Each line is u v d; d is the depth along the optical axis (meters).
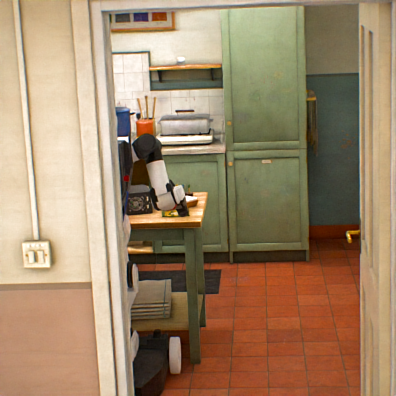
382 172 3.033
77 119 2.924
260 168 6.775
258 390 4.817
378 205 3.071
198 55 7.226
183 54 7.231
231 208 6.849
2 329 3.106
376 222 3.162
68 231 3.012
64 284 3.056
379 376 3.201
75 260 3.034
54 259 3.038
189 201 5.235
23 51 2.884
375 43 3.212
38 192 2.988
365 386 4.057
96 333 3.075
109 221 2.996
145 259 7.054
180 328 5.150
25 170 2.973
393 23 2.845
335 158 7.353
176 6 2.824
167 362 5.024
